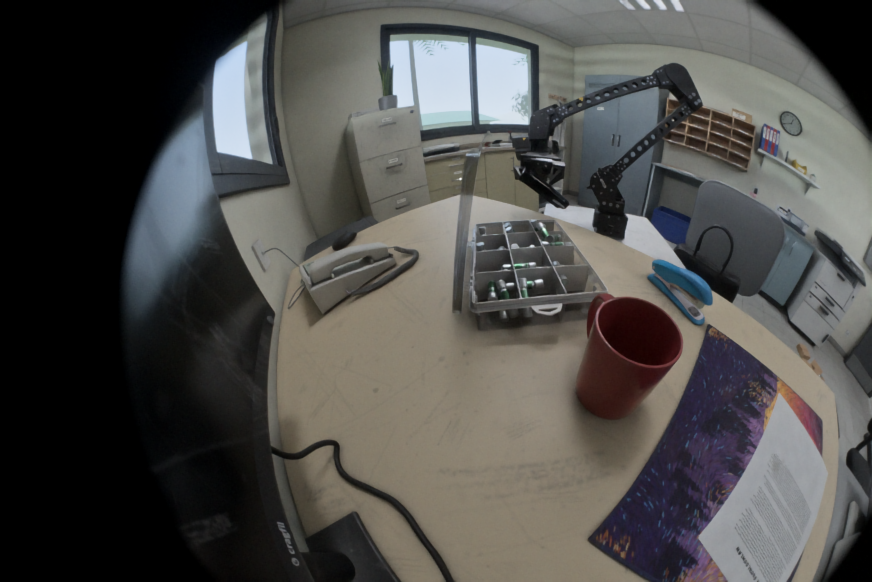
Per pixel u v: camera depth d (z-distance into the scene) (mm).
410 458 185
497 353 277
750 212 467
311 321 326
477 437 205
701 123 1395
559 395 236
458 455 191
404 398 232
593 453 190
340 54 513
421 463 183
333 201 1399
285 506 110
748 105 762
